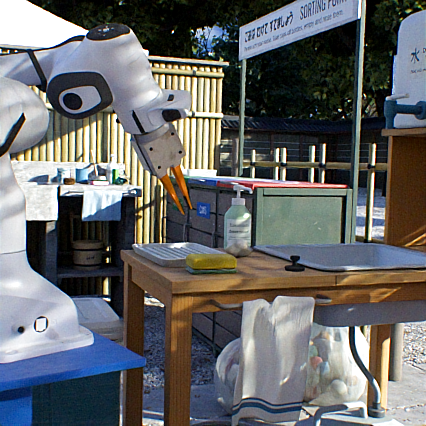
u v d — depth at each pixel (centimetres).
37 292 94.5
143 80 110.1
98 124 441.1
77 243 400.6
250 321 127.3
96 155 443.1
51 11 2667.3
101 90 108.7
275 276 135.8
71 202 426.6
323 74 2138.6
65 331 97.8
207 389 279.2
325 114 3881.4
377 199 1941.5
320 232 290.1
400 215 193.0
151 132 115.9
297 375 132.6
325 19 311.2
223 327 315.3
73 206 427.3
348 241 294.0
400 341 295.0
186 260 139.8
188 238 362.9
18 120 91.5
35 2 2465.0
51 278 384.1
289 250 180.5
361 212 1375.3
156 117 113.2
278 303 130.2
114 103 112.0
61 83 108.3
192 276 133.2
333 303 143.1
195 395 271.7
